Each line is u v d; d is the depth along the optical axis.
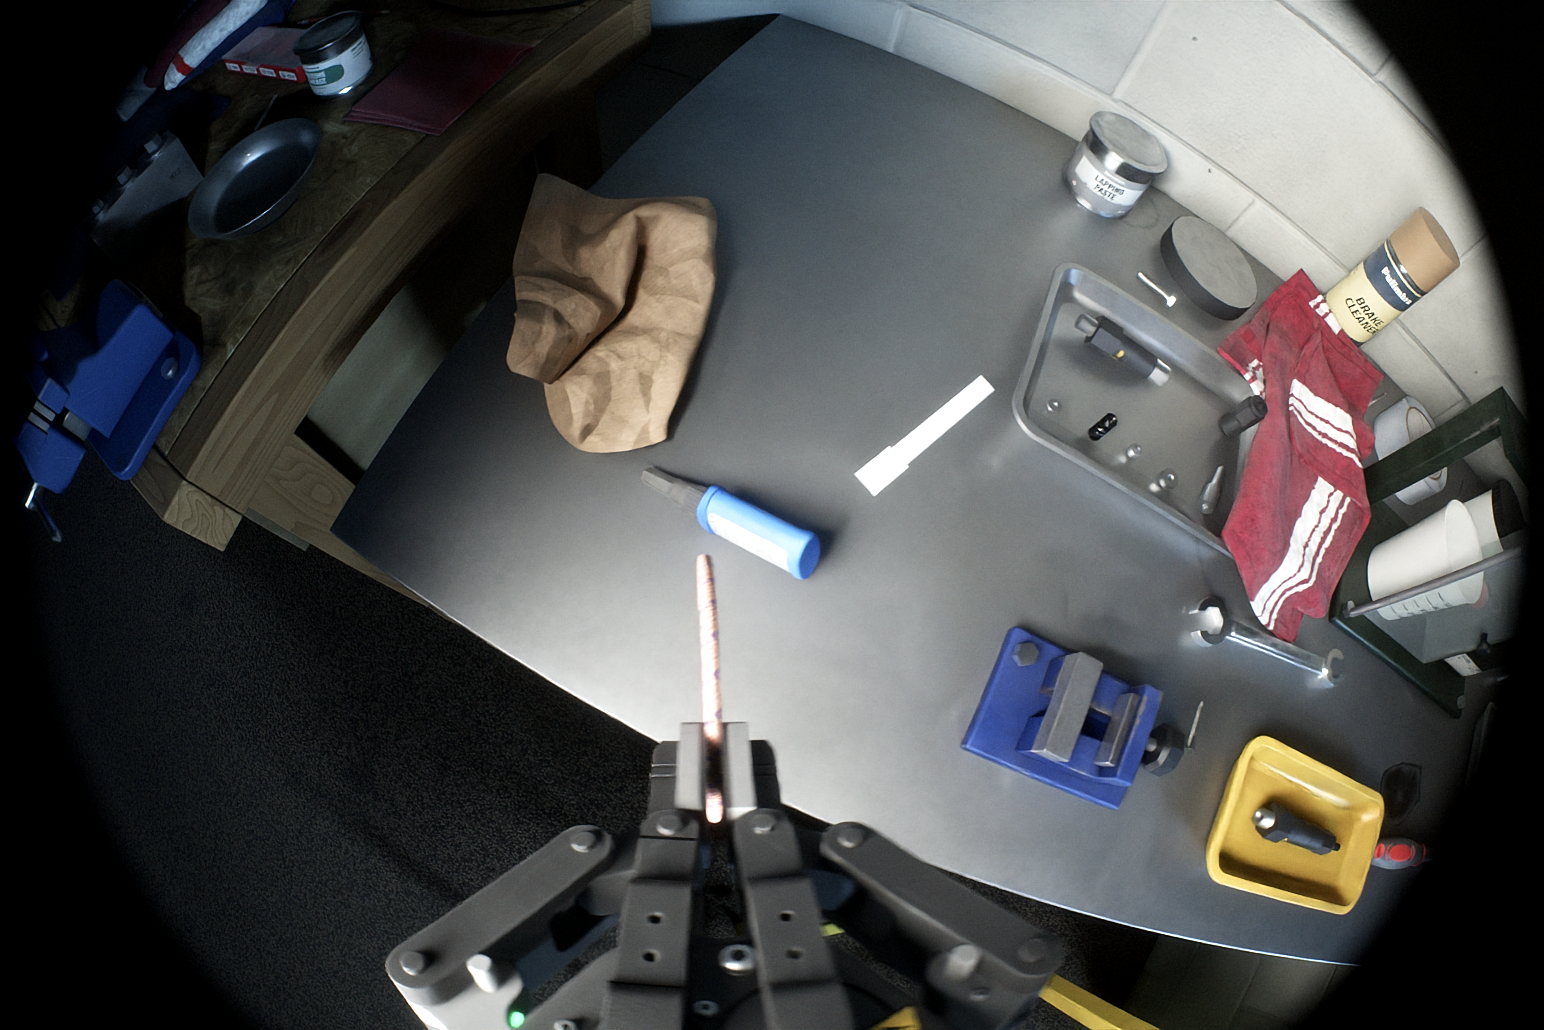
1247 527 0.391
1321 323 0.467
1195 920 0.326
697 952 0.100
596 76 0.614
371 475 0.378
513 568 0.370
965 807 0.349
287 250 0.430
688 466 0.402
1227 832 0.348
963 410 0.433
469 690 1.160
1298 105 0.385
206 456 0.373
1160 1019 0.892
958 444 0.427
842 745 0.356
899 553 0.398
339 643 1.151
